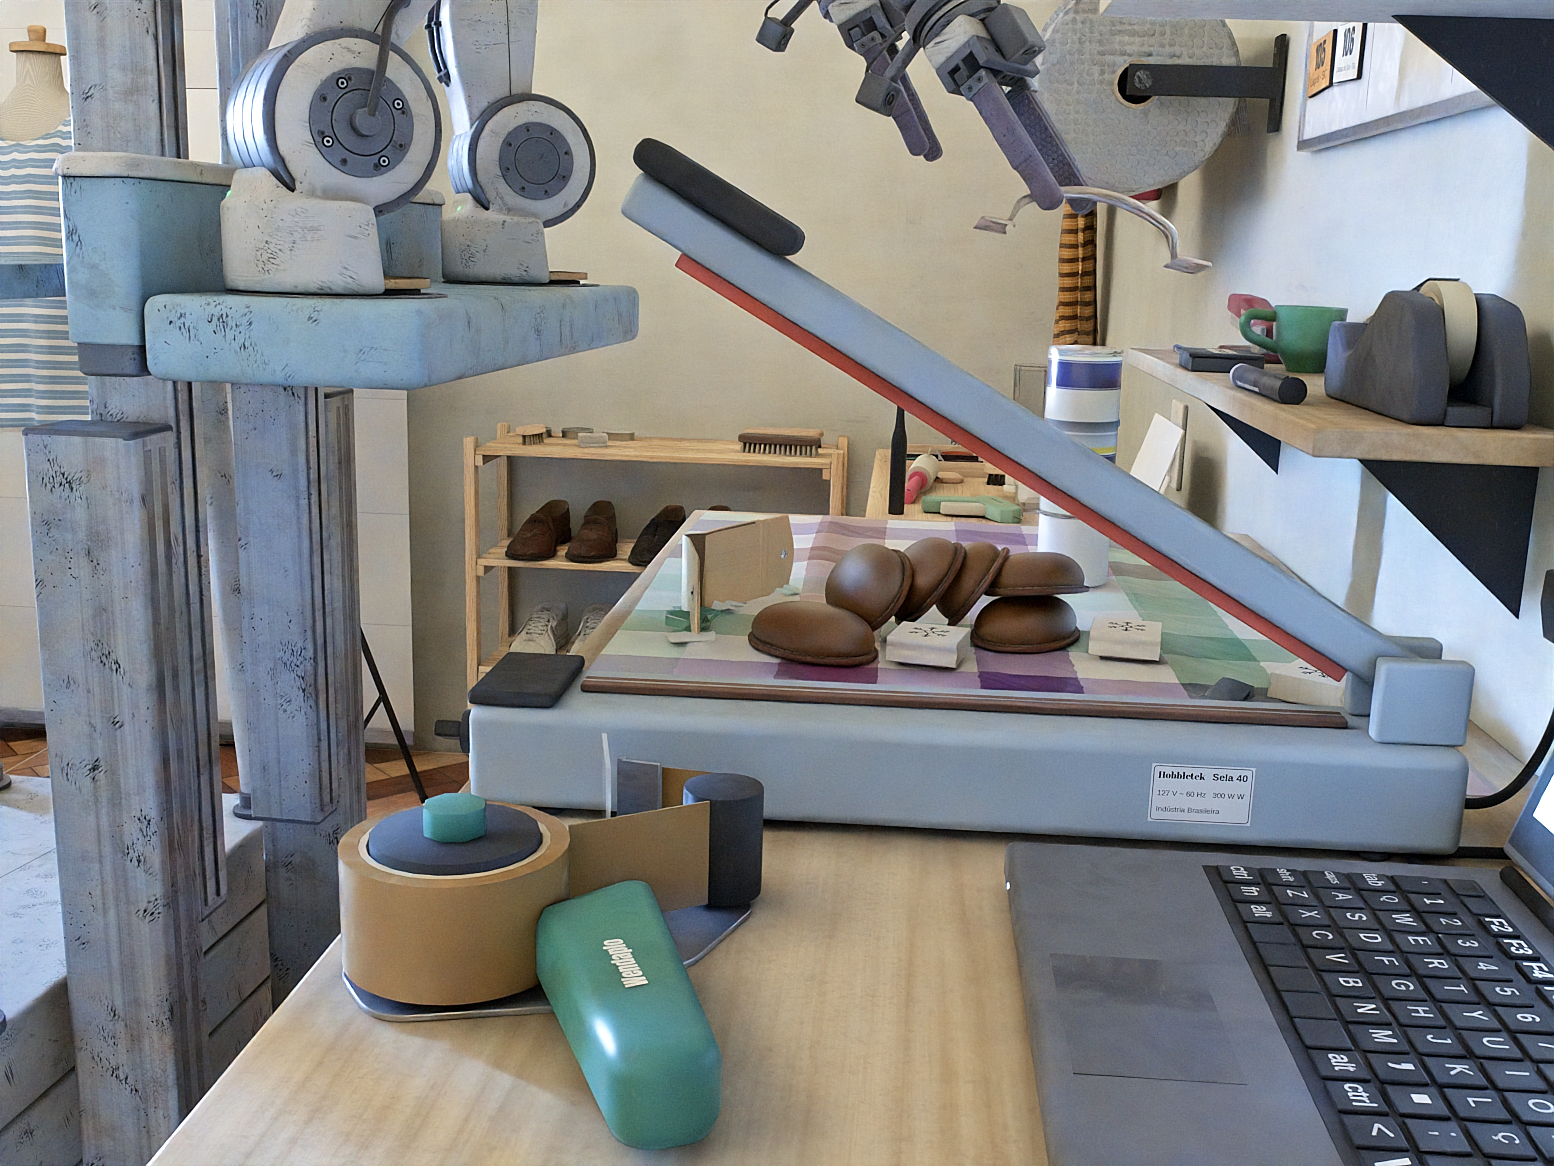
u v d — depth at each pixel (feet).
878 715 2.526
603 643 3.678
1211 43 5.365
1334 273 4.534
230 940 4.541
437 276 4.433
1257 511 5.379
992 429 2.435
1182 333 6.996
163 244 2.967
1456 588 3.431
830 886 2.307
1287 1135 1.555
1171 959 1.944
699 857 2.164
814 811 2.499
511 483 11.102
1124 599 4.289
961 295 10.546
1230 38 6.197
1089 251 9.555
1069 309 9.772
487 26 3.937
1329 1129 1.566
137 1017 3.523
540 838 1.991
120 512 3.258
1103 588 4.437
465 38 3.922
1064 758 2.444
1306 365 4.233
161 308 2.830
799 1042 1.848
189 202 3.052
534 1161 1.590
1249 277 5.668
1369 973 1.913
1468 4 1.887
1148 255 8.093
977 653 3.668
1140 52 5.392
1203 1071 1.673
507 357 3.282
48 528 3.291
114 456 3.233
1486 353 2.916
